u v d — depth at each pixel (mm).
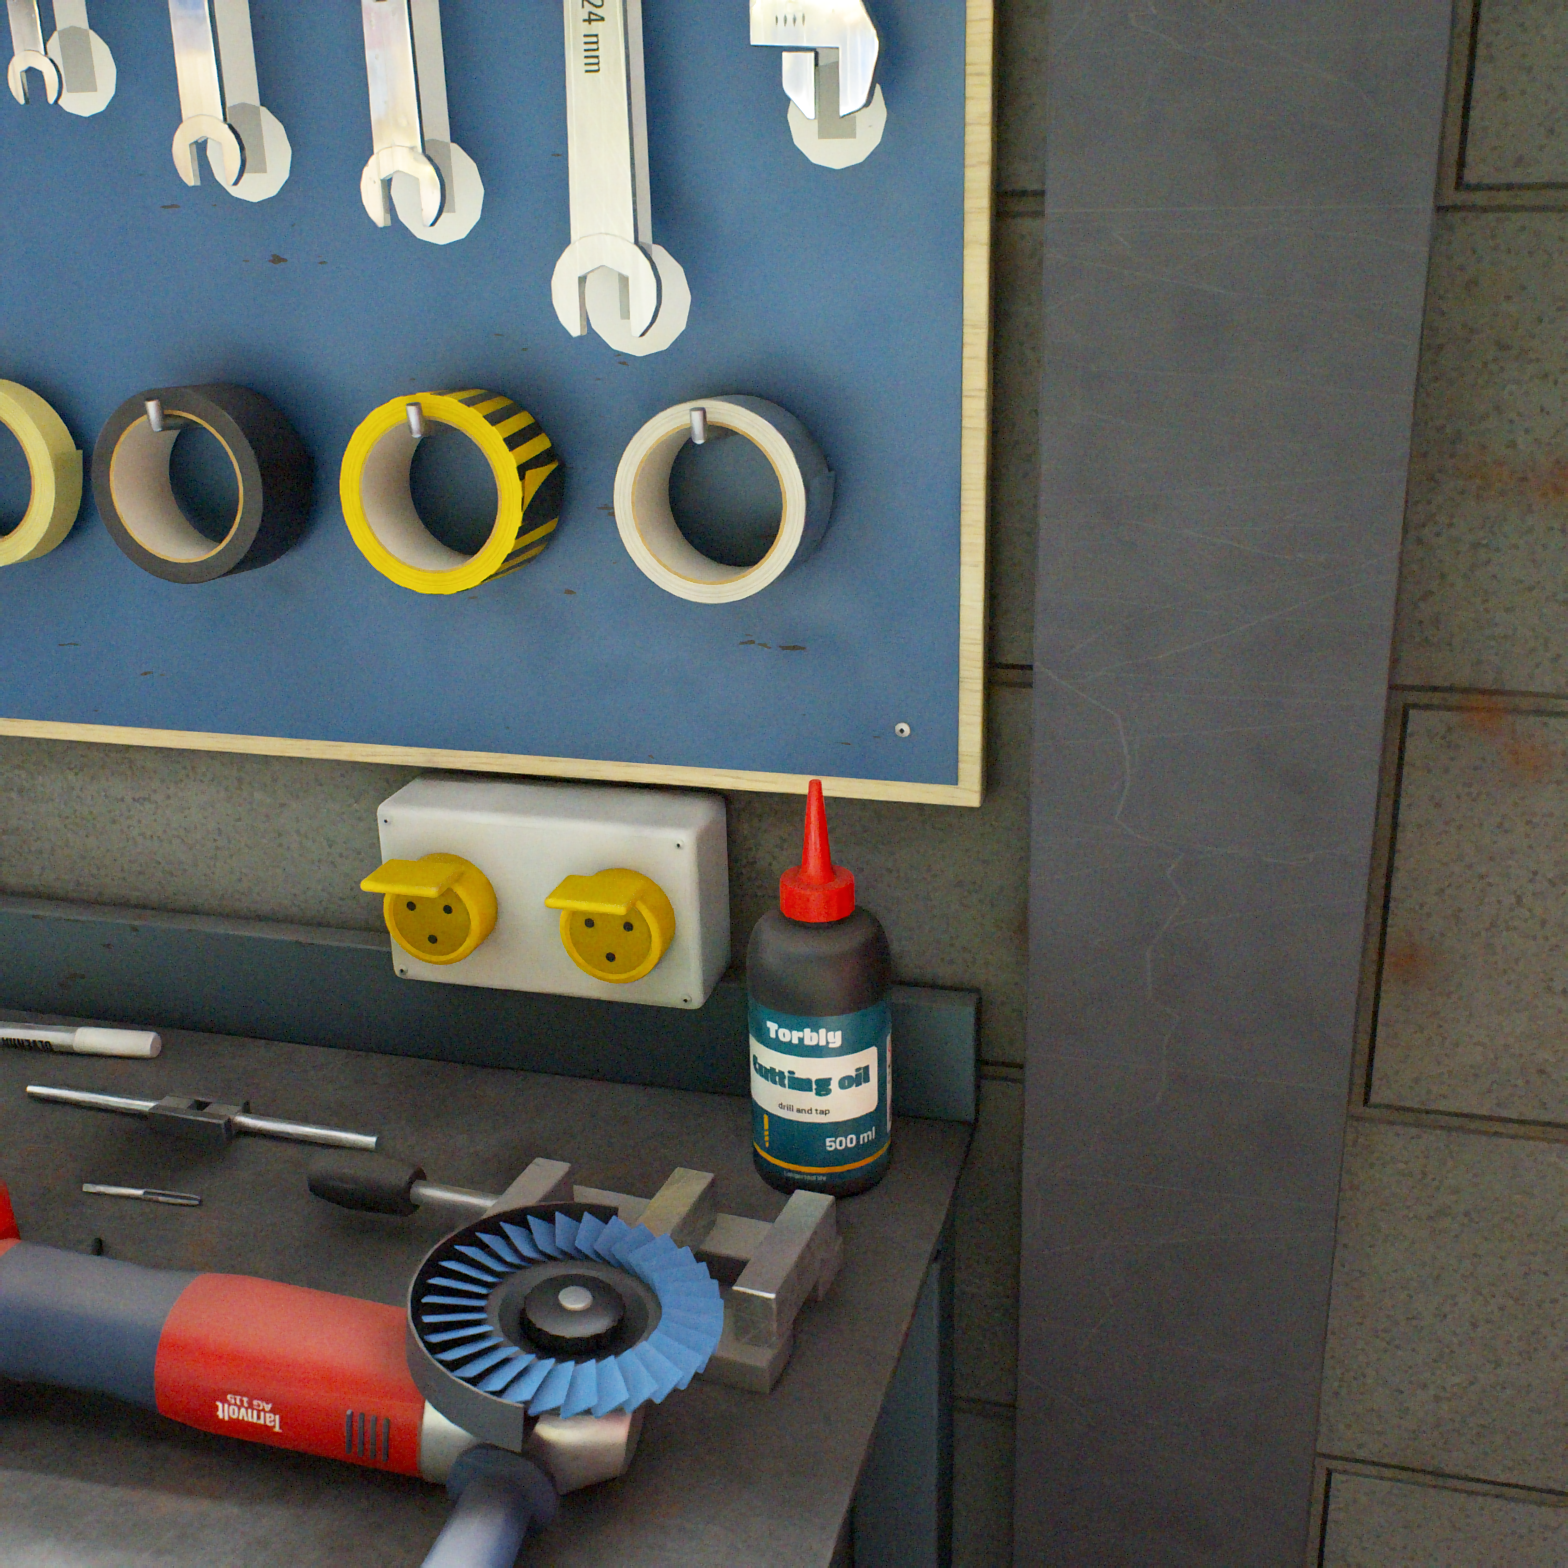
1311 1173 840
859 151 813
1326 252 704
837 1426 745
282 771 1037
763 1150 906
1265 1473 903
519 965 967
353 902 1055
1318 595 749
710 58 817
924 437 850
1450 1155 926
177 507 958
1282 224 704
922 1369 972
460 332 894
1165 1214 868
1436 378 802
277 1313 715
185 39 840
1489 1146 919
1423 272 697
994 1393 1053
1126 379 740
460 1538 635
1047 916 831
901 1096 971
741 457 877
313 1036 1063
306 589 967
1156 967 825
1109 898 820
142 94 895
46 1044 1061
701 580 841
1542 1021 889
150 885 1090
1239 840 794
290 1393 699
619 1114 985
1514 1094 906
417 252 885
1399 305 703
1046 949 837
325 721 992
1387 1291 962
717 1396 764
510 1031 1024
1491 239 777
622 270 816
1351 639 752
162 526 939
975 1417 1062
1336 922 795
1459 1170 928
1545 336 784
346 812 1035
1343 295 707
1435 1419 981
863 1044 875
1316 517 739
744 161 828
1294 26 680
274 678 991
